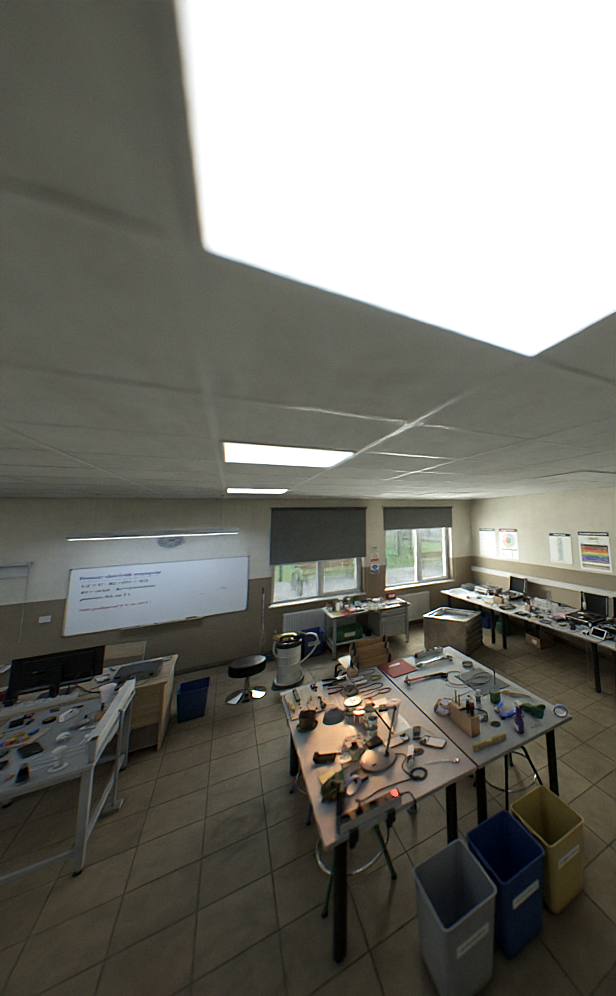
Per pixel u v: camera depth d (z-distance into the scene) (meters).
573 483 3.950
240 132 0.297
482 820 1.982
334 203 0.366
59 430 1.224
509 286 0.506
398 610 5.393
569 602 5.131
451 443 1.613
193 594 4.627
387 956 1.531
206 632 4.654
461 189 0.354
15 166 0.326
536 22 0.235
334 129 0.297
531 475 3.027
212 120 0.288
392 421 1.215
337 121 0.291
